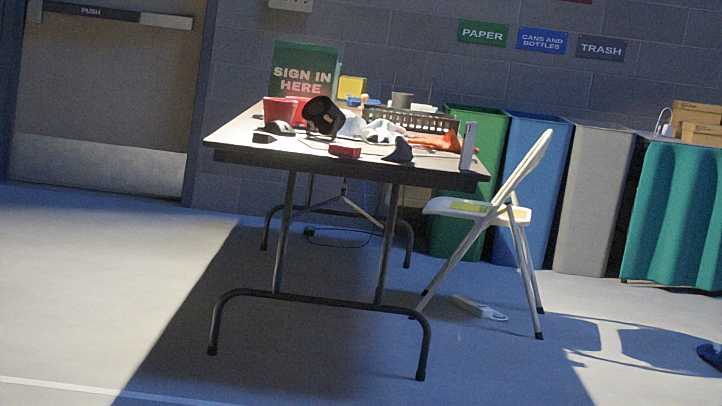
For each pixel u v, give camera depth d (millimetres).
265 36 6204
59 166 6480
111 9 6268
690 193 5619
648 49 6199
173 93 6410
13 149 6466
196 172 6325
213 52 6220
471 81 6233
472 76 6229
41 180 6494
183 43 6366
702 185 5661
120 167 6478
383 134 3832
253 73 6236
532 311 4481
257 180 6329
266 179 6328
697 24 6175
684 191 5623
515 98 6246
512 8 6170
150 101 6418
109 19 6348
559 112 6256
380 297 3725
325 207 6350
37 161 6476
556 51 6201
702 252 5715
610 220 5799
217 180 6331
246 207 6353
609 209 5788
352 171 3356
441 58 6215
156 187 6494
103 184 6494
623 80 6226
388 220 3685
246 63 6228
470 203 4777
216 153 3348
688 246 5698
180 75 6394
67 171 6484
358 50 6212
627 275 5720
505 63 6217
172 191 6497
